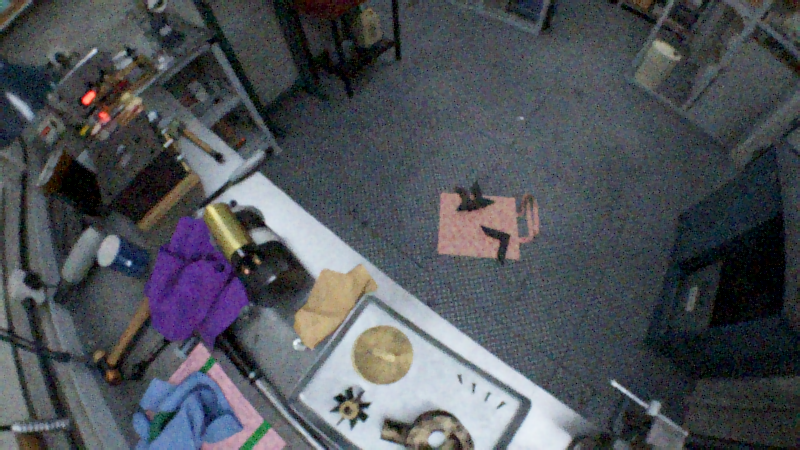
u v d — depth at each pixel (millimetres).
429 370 451
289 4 1491
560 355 1206
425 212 1560
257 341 483
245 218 464
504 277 1386
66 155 487
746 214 841
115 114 838
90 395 396
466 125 1814
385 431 370
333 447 404
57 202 674
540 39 2266
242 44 1558
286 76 2005
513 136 1762
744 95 1346
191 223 544
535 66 2081
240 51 1578
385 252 1475
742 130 1518
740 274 910
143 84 898
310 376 443
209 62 1455
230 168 658
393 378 443
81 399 372
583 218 1496
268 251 432
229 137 1664
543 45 2221
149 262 560
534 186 1598
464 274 1405
